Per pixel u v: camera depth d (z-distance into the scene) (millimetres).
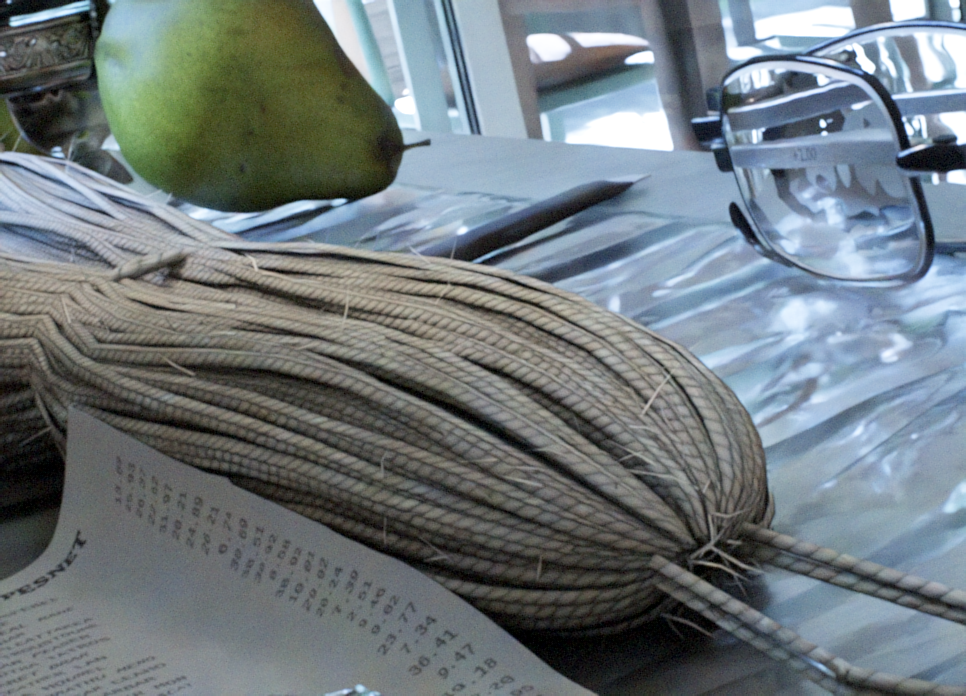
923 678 296
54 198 548
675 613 325
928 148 442
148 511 394
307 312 413
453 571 337
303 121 692
